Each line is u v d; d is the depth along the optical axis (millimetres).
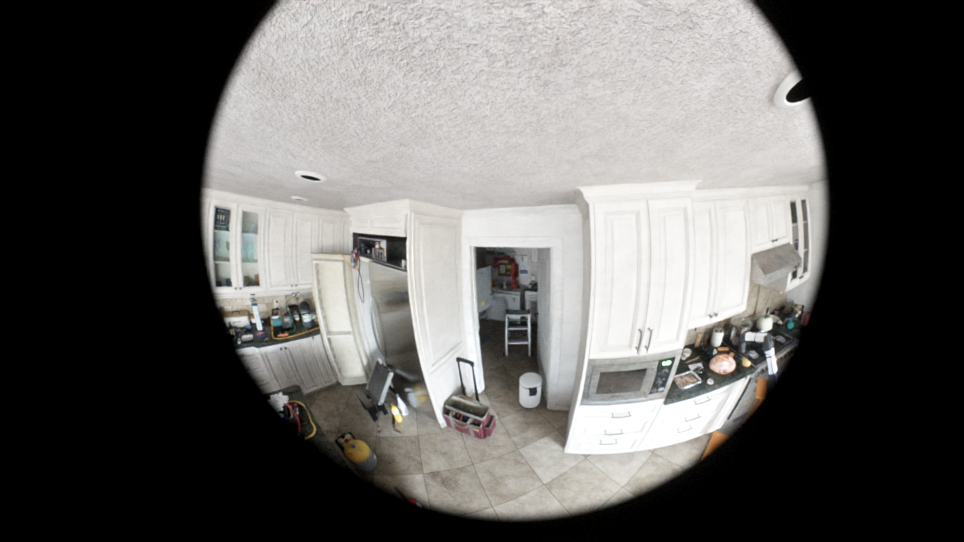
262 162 242
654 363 609
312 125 220
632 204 826
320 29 65
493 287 3886
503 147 467
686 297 634
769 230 542
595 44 156
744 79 94
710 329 848
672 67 152
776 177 372
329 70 128
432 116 308
